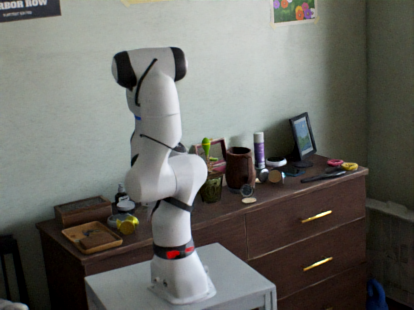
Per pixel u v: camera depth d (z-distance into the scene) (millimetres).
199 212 2617
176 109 1850
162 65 1879
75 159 2671
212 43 2983
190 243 1949
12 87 2465
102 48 2663
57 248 2455
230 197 2768
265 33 3157
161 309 1843
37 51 2501
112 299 1912
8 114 2472
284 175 2988
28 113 2520
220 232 2594
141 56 1865
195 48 2933
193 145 2964
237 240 2653
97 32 2638
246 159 2773
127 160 2818
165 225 1901
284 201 2774
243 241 2673
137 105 1874
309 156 3286
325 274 3004
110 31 2672
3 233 2534
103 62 2676
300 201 2831
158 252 1927
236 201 2717
